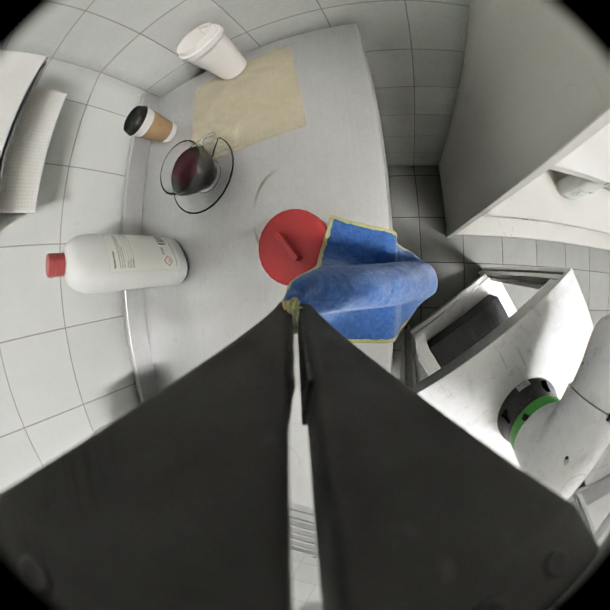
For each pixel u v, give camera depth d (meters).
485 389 0.403
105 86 0.286
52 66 0.133
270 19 0.252
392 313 0.311
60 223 0.298
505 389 0.385
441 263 1.022
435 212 0.999
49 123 0.177
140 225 0.461
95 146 0.327
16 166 0.150
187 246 0.420
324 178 0.320
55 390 0.287
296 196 0.337
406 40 0.285
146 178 0.452
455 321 0.885
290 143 0.329
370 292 0.142
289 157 0.333
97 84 0.265
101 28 0.131
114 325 0.431
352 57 0.269
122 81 0.320
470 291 0.870
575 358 0.309
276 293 0.367
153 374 0.503
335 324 0.331
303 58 0.296
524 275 0.497
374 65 0.391
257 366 0.051
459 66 0.318
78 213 0.331
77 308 0.349
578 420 0.164
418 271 0.215
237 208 0.374
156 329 0.482
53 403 0.278
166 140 0.406
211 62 0.278
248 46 0.327
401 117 0.616
